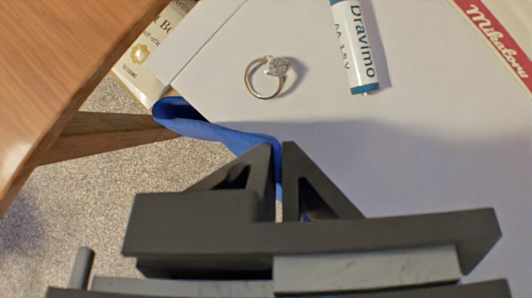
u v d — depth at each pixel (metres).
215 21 0.181
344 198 0.112
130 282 0.083
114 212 1.017
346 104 0.183
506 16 0.144
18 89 0.242
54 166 1.009
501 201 0.186
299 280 0.074
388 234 0.075
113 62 0.258
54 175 1.011
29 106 0.243
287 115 0.184
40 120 0.244
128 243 0.082
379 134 0.184
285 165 0.123
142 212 0.087
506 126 0.184
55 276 1.030
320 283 0.073
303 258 0.077
